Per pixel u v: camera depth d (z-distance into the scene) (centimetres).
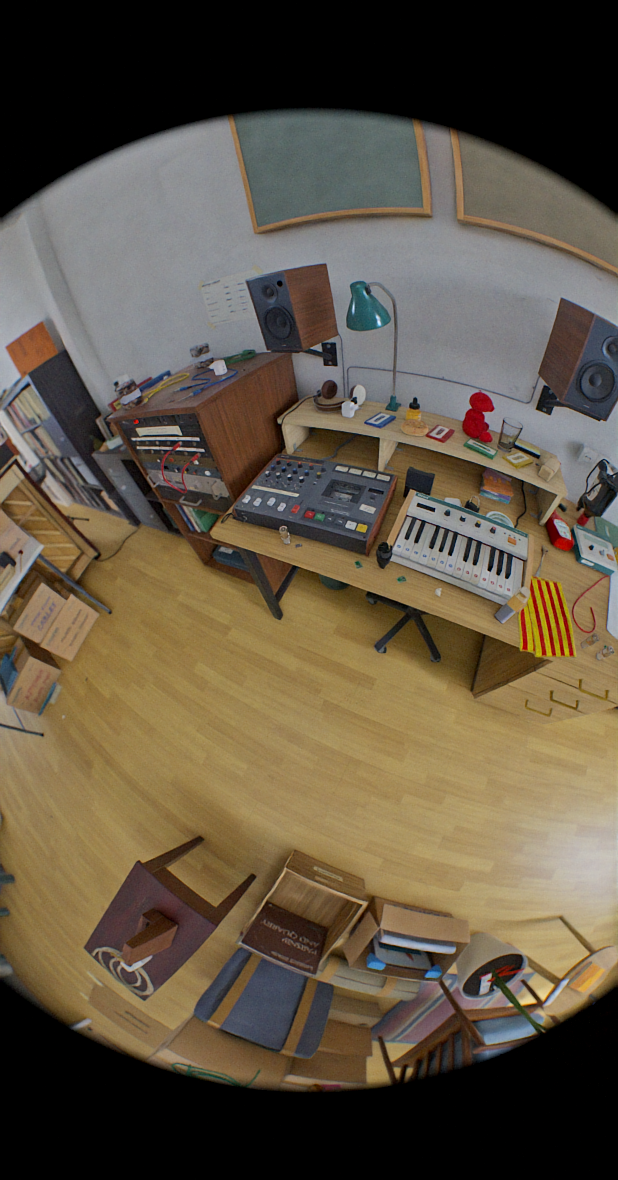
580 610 58.5
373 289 54.2
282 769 114.1
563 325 29.5
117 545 201.1
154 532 200.7
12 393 102.5
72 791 108.9
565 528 67.0
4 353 104.6
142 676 142.9
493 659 104.2
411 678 127.9
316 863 87.0
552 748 98.1
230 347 91.0
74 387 117.7
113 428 133.5
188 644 149.9
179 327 85.3
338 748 116.5
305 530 75.7
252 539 82.3
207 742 122.8
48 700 133.5
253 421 85.4
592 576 62.7
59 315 68.2
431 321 56.9
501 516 75.2
